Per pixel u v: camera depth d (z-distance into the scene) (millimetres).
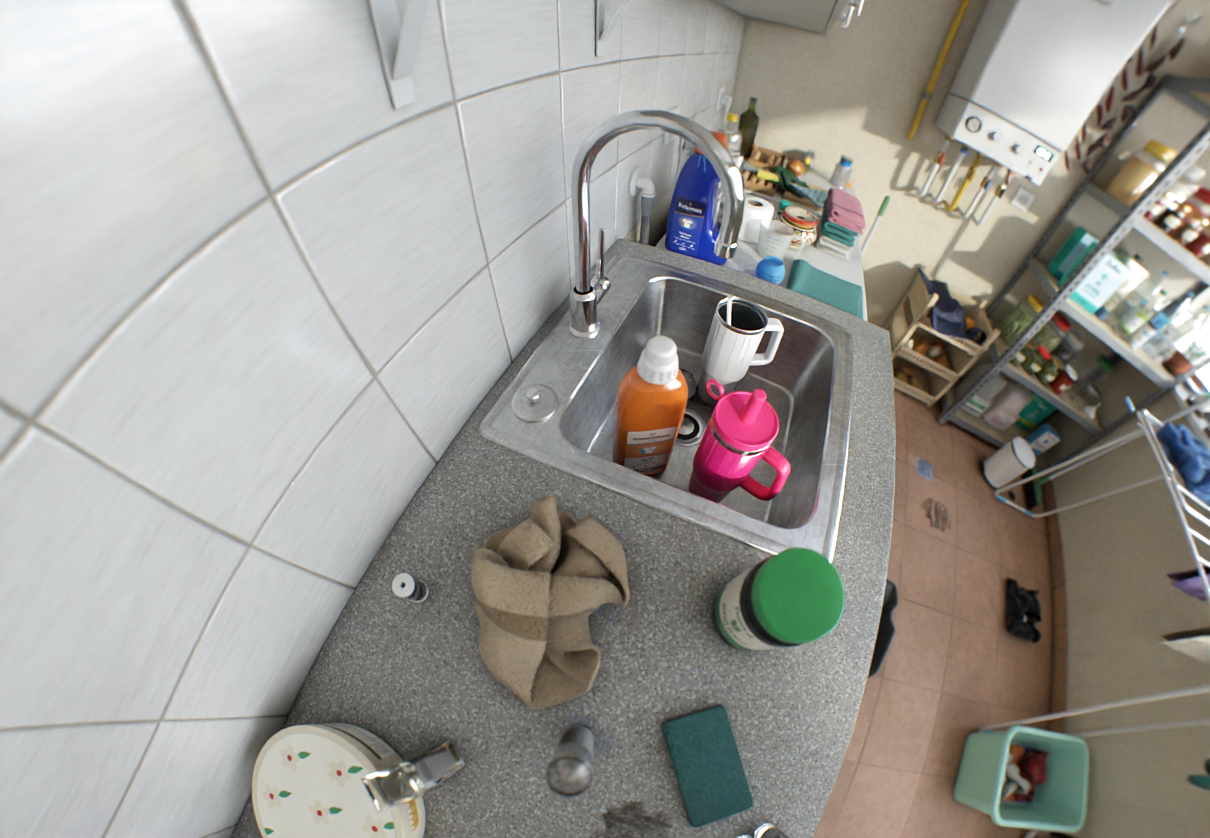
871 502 481
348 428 334
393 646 380
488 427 529
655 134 718
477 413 546
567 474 499
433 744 327
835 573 297
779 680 369
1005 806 693
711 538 458
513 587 366
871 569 432
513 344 580
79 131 57
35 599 82
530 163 413
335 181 211
